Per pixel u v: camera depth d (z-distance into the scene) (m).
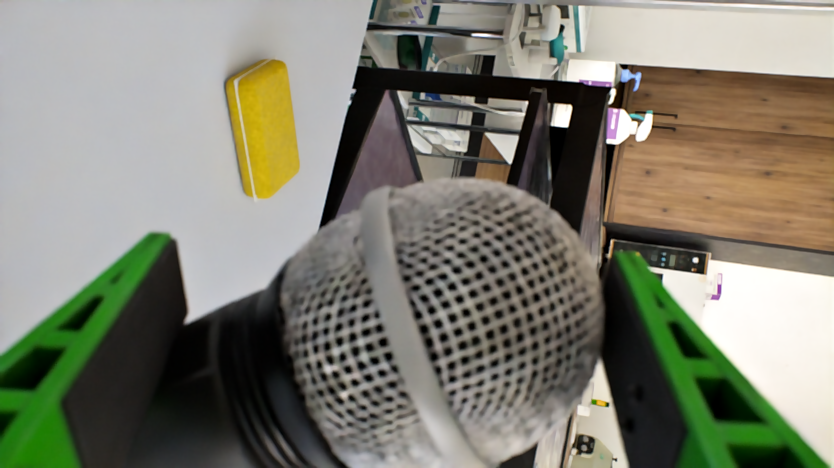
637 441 0.104
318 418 0.112
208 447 0.118
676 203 4.027
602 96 1.158
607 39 2.245
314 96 0.776
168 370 0.121
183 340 0.125
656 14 2.052
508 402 0.104
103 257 0.507
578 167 1.095
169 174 0.563
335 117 0.833
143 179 0.535
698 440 0.085
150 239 0.122
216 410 0.116
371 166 1.278
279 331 0.112
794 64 2.162
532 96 1.131
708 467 0.081
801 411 4.085
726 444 0.085
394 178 1.400
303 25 0.730
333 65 0.808
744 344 4.243
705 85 4.135
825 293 4.190
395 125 1.364
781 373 4.156
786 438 0.085
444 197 0.112
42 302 0.461
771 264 4.192
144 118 0.527
